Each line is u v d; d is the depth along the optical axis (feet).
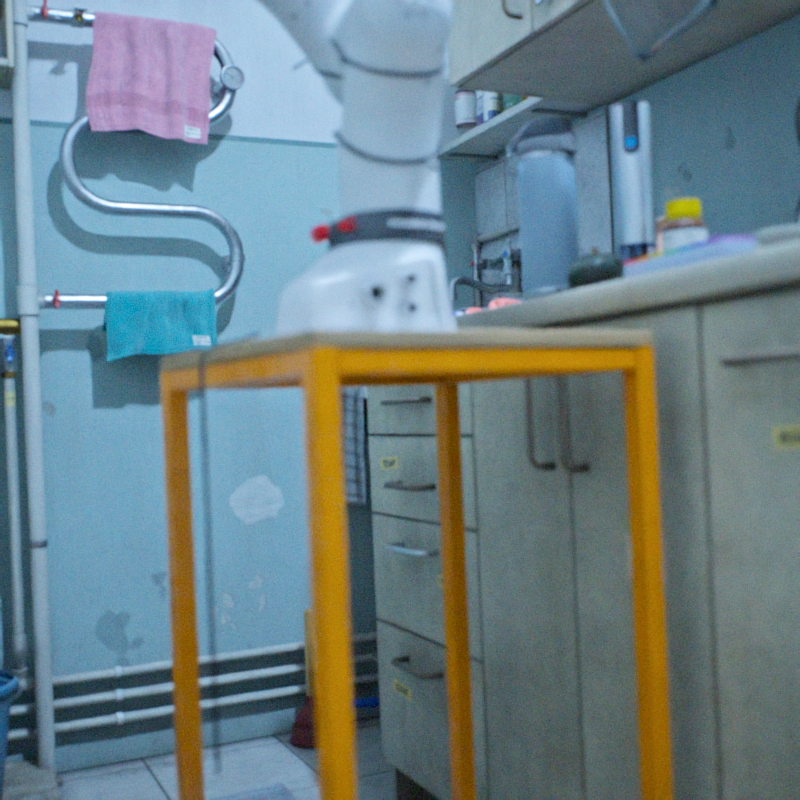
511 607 4.745
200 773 3.829
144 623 7.461
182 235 7.645
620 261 4.252
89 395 7.336
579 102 7.002
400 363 2.991
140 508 7.468
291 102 8.033
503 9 5.647
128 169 7.489
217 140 7.774
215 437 7.714
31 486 6.886
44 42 7.266
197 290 7.682
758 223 5.821
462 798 4.473
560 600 4.373
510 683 4.778
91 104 7.086
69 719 7.227
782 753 3.255
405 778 6.202
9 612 7.078
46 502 7.196
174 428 3.812
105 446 7.374
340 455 2.870
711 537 3.515
